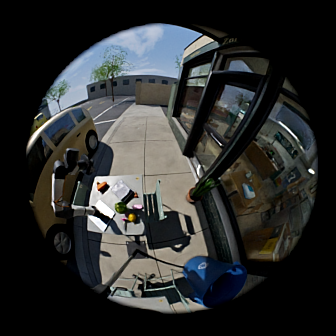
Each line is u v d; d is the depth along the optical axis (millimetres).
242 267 257
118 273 192
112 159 1777
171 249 916
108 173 1526
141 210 637
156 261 744
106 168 1587
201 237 1090
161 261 754
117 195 609
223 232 875
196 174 1967
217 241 944
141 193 735
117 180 756
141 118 3624
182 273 624
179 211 1362
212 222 1152
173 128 2987
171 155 2220
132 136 2498
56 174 122
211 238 1079
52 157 410
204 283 238
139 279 438
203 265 535
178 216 1302
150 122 3401
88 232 696
